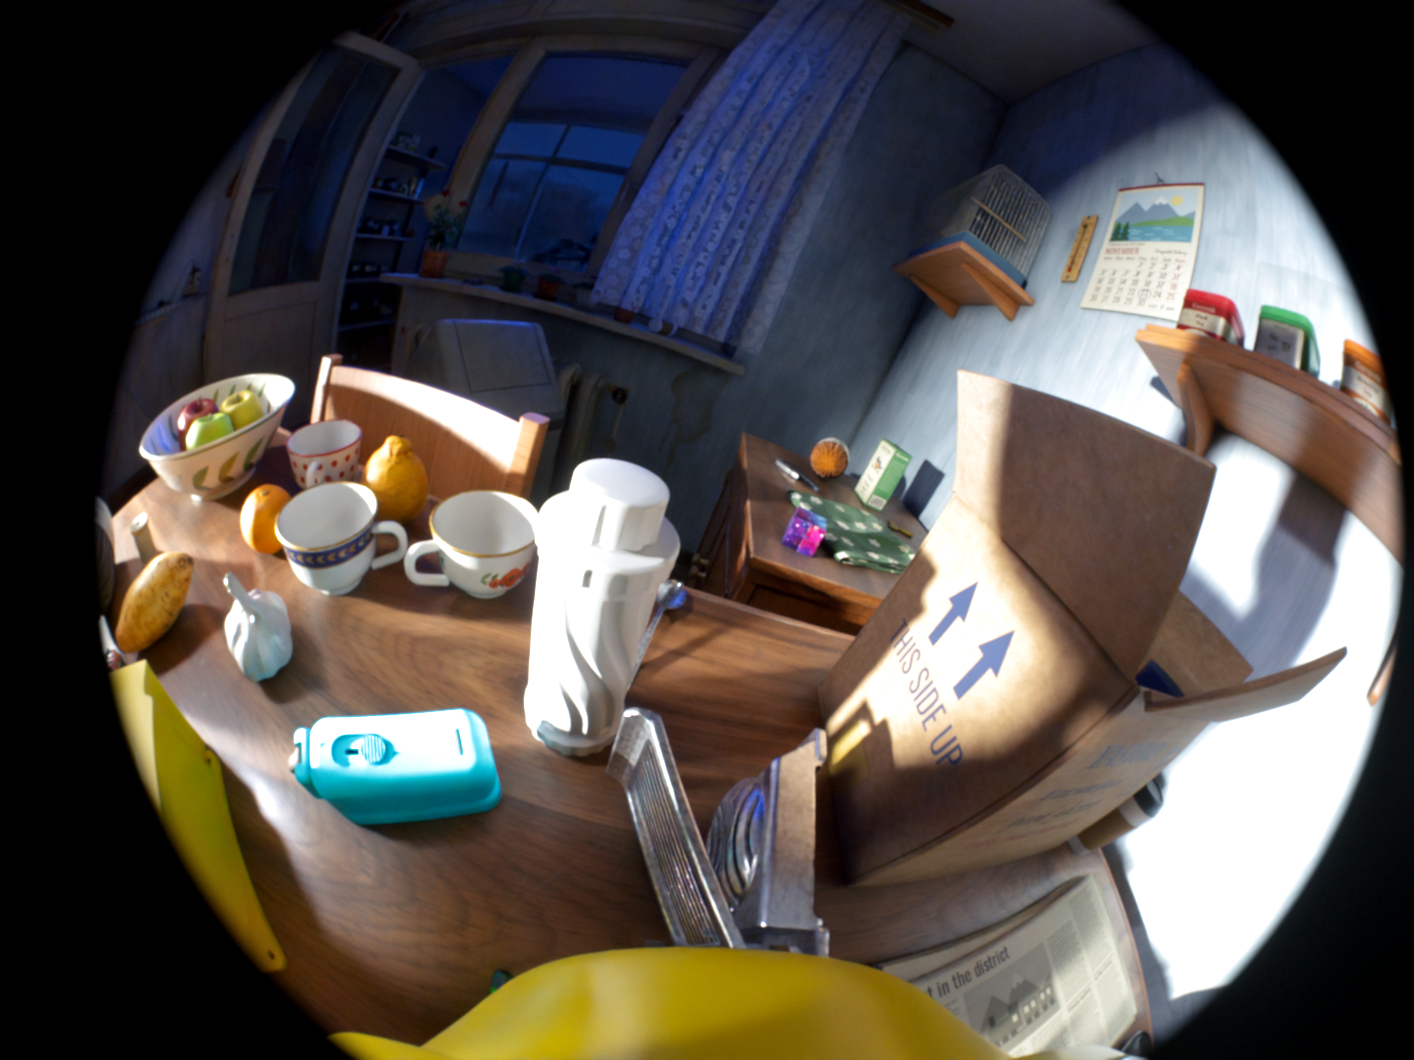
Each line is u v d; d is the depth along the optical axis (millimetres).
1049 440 129
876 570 526
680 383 1349
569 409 1308
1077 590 122
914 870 166
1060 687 122
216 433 105
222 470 117
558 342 1236
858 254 1119
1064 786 120
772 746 261
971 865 186
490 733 181
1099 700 101
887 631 264
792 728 283
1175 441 314
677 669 290
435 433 341
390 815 102
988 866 203
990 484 187
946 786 155
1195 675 174
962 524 224
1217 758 156
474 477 354
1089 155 385
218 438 109
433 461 349
